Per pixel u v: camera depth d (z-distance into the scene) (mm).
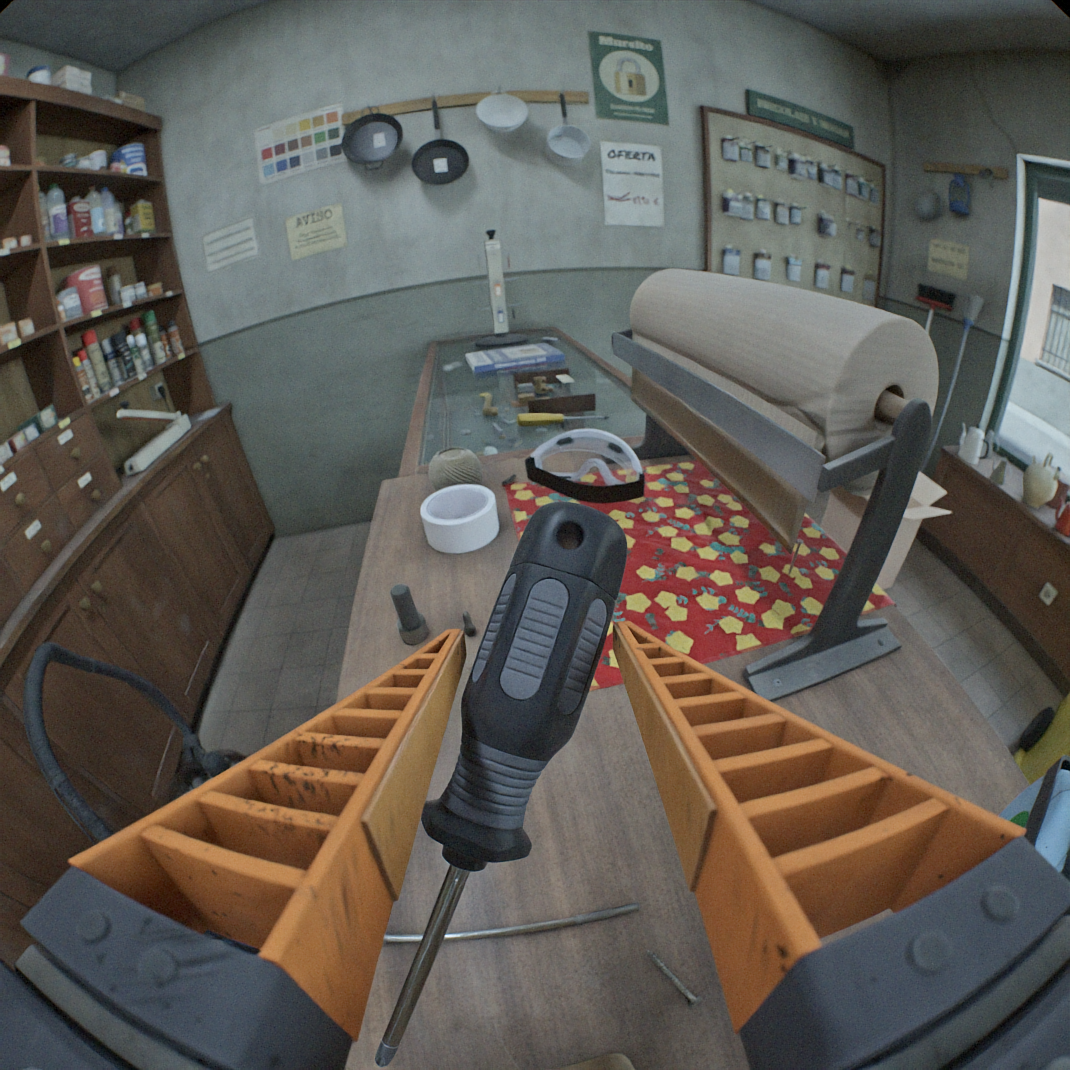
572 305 1897
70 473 867
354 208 1458
